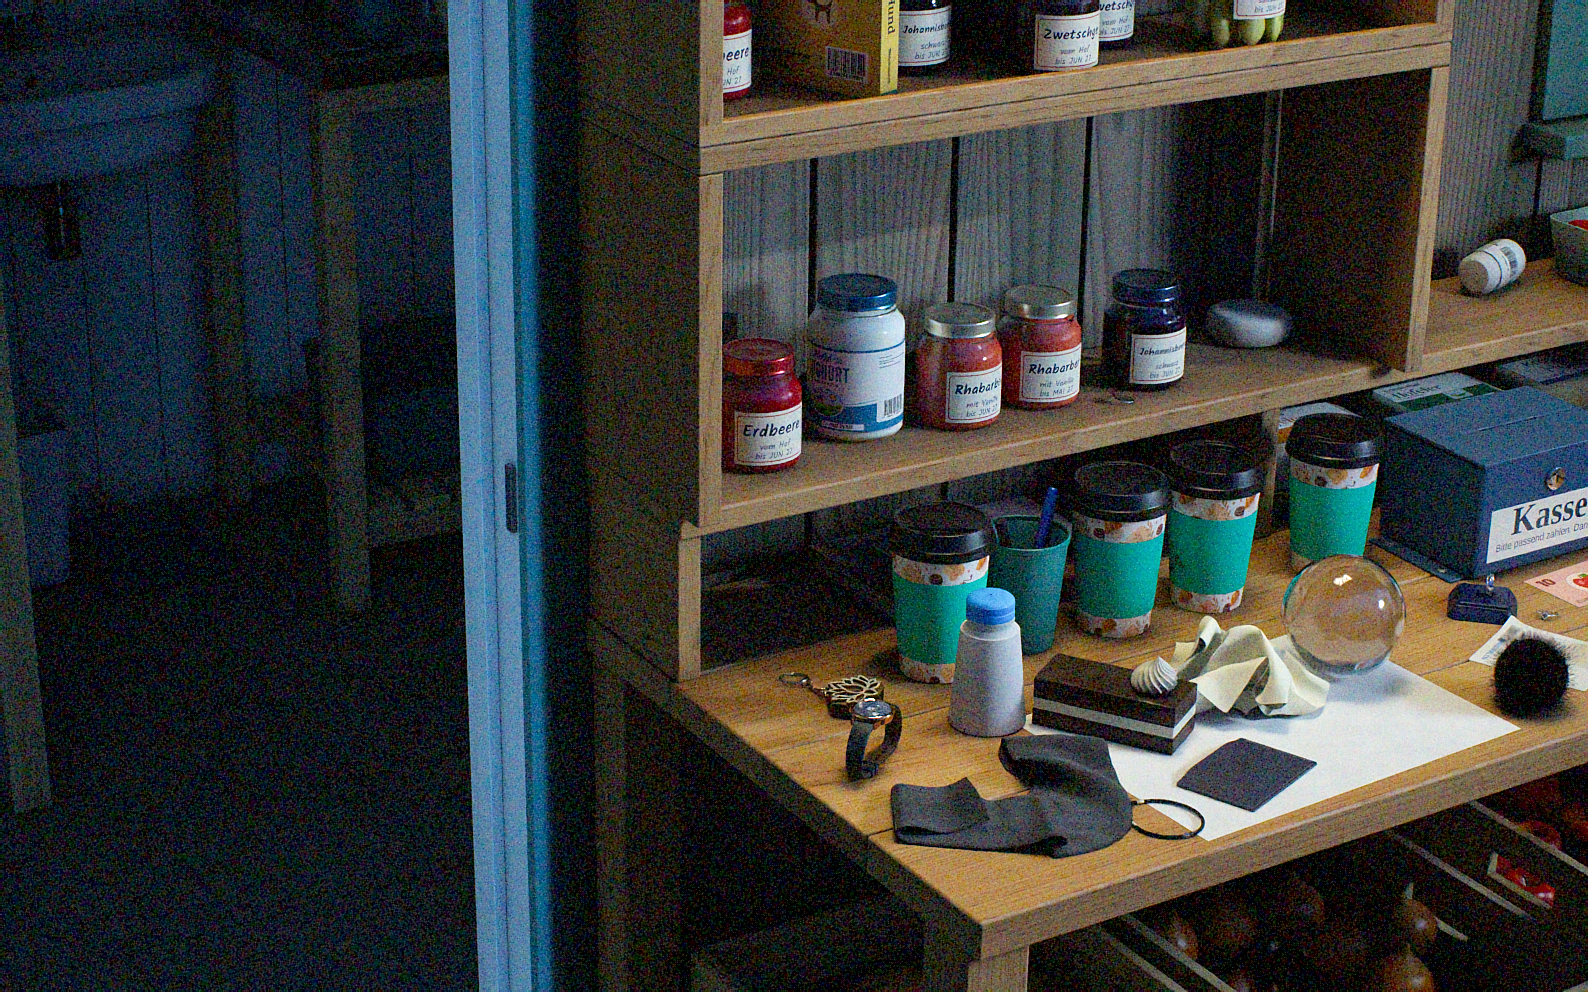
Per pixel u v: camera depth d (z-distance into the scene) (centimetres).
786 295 255.1
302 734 428.7
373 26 441.3
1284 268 279.3
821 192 253.4
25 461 464.9
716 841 271.6
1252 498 251.2
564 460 246.9
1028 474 276.3
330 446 458.0
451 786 414.6
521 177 235.7
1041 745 228.6
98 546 489.4
